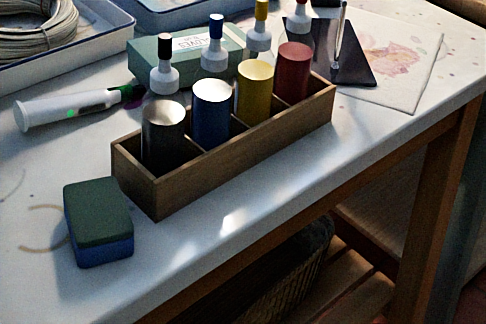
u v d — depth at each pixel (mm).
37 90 1009
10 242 770
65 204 789
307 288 1520
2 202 819
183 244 791
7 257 753
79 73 1056
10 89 990
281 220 878
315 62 1134
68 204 775
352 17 1294
